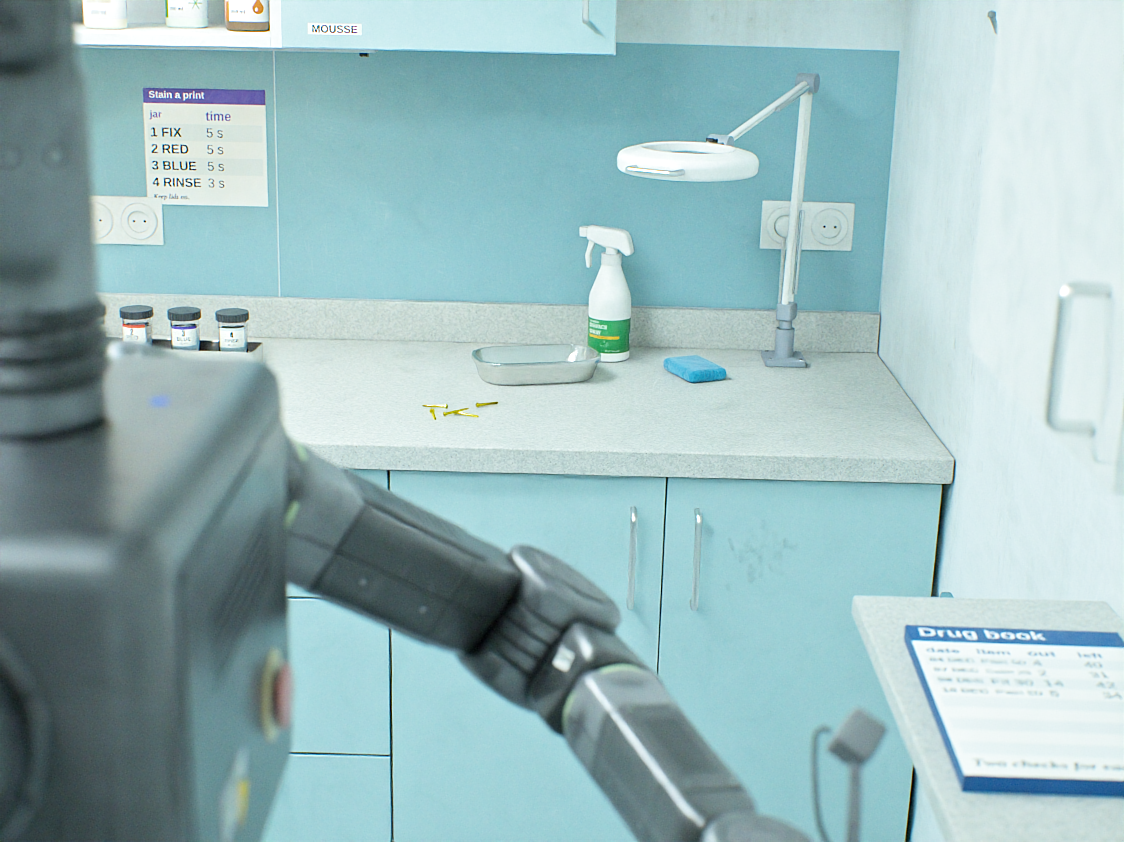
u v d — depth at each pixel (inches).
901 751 92.68
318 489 38.39
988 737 49.48
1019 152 46.37
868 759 33.69
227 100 104.97
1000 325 48.02
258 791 30.68
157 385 30.59
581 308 108.26
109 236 107.67
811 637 90.59
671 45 103.82
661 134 105.52
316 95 104.96
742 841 33.60
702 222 107.22
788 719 92.12
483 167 106.26
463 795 93.77
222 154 106.02
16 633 22.93
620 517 88.56
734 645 90.78
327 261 108.22
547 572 42.69
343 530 39.01
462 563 40.81
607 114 105.16
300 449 38.94
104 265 108.42
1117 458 37.61
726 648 90.84
